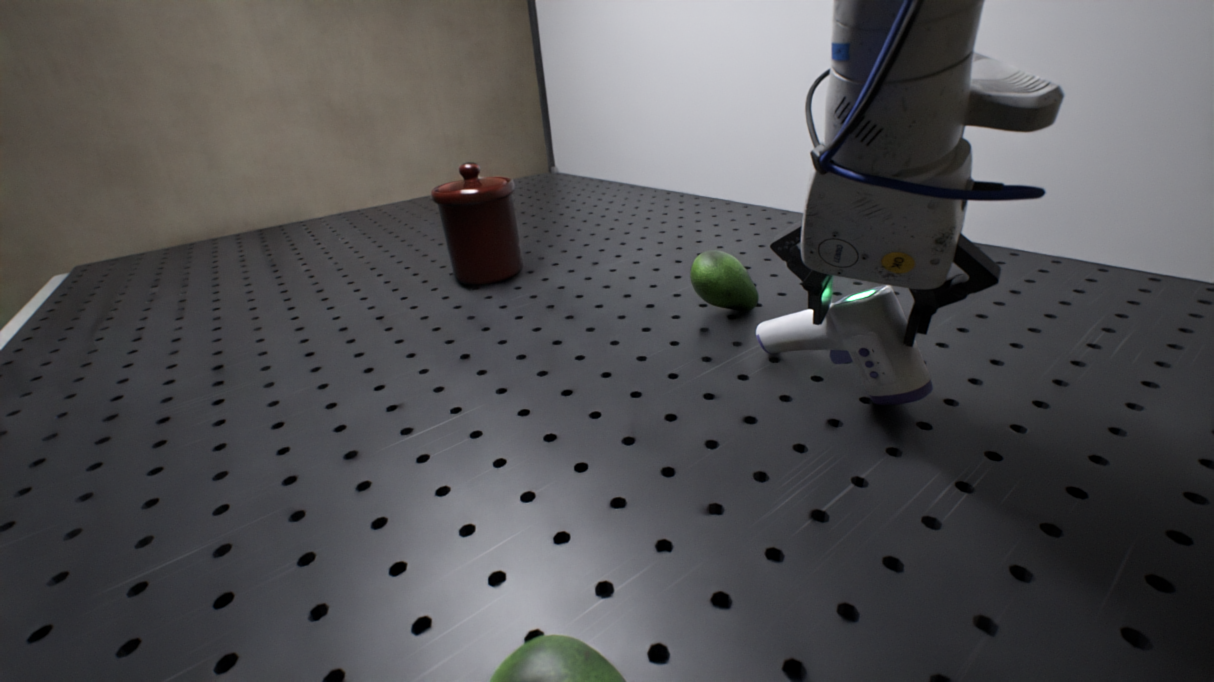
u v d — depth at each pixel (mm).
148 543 383
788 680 256
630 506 369
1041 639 263
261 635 302
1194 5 551
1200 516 321
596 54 1396
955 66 254
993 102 279
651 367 542
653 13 1183
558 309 700
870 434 418
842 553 320
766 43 978
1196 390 432
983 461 380
